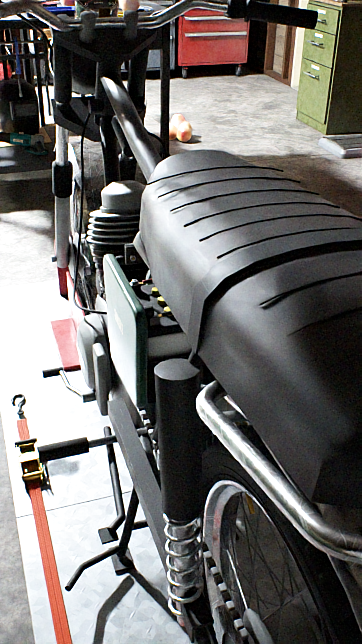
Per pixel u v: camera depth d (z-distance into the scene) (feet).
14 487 4.768
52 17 3.620
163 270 2.061
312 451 1.315
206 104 16.943
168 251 2.022
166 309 2.847
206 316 1.730
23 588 4.665
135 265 4.078
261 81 19.524
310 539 1.157
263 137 14.447
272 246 1.750
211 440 2.837
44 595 4.006
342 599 1.862
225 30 19.089
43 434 5.264
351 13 13.337
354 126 14.796
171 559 2.655
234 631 2.481
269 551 4.319
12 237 9.760
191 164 2.536
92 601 3.978
